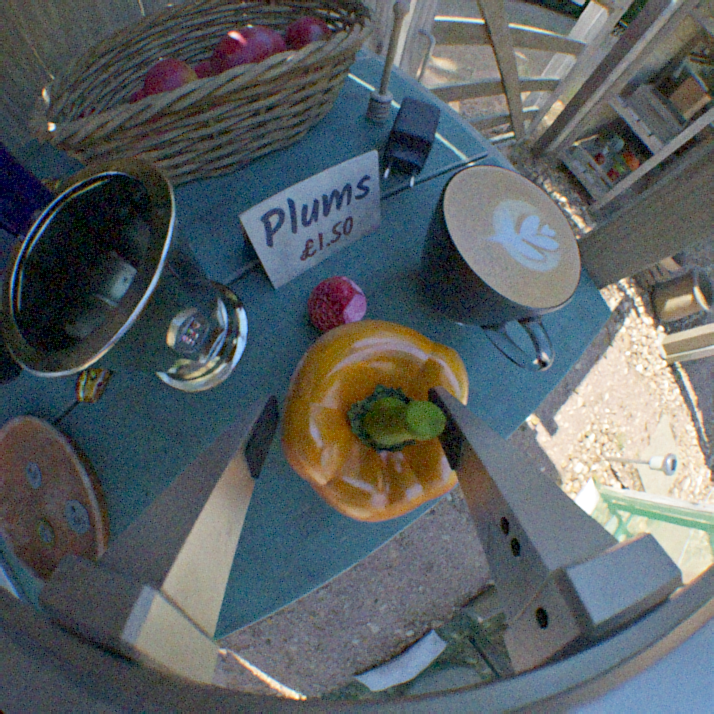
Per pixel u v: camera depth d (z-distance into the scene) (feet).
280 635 2.642
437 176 0.729
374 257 0.627
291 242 0.519
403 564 3.035
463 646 2.827
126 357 0.275
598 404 3.813
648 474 3.717
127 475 0.473
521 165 4.553
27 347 0.178
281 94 0.447
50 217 0.214
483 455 0.205
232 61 0.411
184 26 0.465
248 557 0.481
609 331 4.074
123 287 0.389
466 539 3.182
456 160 0.723
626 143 4.662
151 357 0.316
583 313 0.690
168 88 0.418
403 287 0.623
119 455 0.477
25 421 0.388
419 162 0.600
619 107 2.755
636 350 4.116
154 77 0.394
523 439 3.515
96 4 0.322
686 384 4.312
